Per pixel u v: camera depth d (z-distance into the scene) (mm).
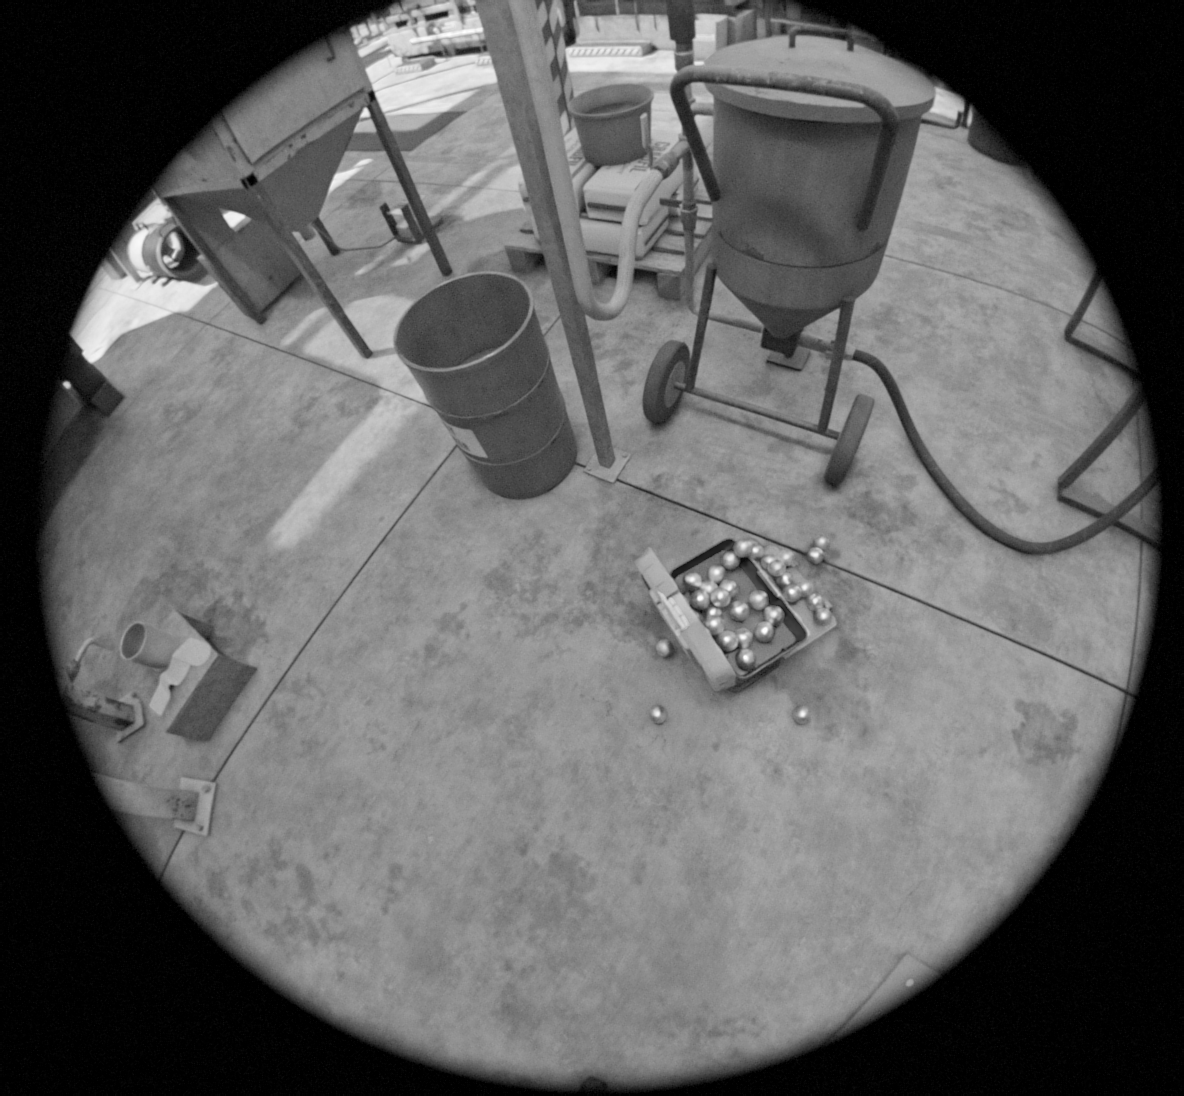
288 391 1972
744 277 1032
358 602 1442
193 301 2580
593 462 1535
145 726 1351
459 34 3785
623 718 1177
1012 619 1124
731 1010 858
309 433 1824
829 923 909
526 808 1113
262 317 2262
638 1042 851
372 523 1570
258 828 1167
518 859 1063
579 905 1001
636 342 1766
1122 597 1083
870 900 914
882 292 1711
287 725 1292
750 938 922
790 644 1010
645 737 1149
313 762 1234
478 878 1054
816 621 1163
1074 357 1454
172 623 1322
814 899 936
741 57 751
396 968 977
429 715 1251
